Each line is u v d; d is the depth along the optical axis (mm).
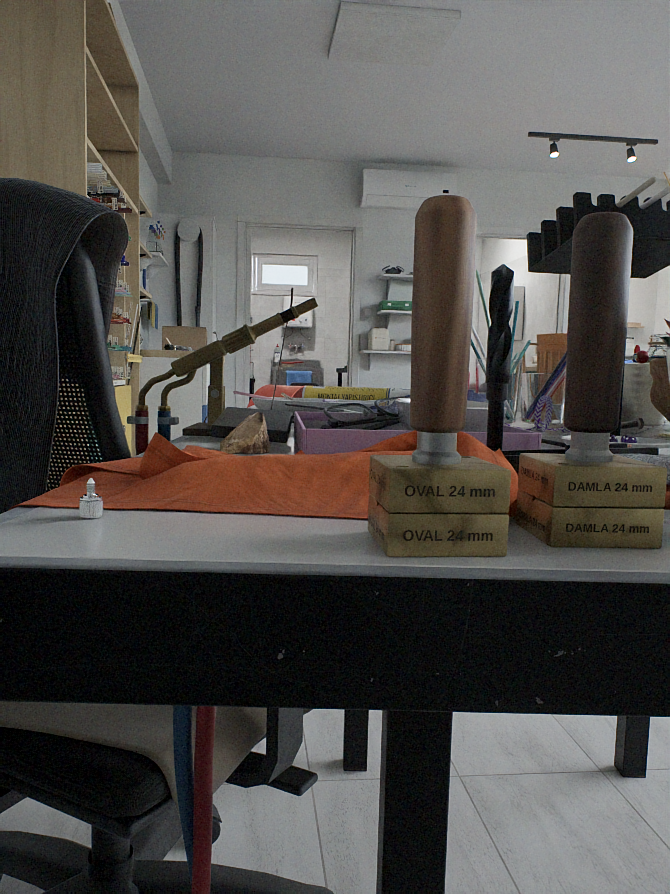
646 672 278
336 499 411
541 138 5588
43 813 1370
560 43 3996
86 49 2035
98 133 2741
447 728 563
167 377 859
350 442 623
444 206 297
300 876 1216
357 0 3590
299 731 829
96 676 278
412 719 562
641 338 9614
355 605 275
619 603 275
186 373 855
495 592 275
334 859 1261
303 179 6288
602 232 320
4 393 608
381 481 310
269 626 276
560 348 1440
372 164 6334
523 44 4019
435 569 281
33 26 1975
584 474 318
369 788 1480
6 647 277
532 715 1818
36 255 582
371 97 4845
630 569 287
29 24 1974
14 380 604
